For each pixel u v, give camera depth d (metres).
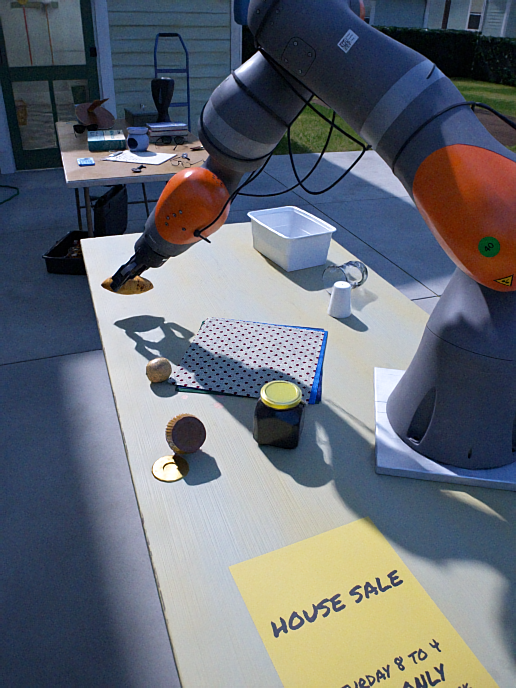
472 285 0.806
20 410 2.117
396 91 0.692
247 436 0.908
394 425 0.897
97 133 2.878
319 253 1.497
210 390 1.010
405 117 0.695
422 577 0.685
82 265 3.143
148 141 2.718
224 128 0.854
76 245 3.427
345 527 0.750
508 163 0.643
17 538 1.604
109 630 1.372
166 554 0.706
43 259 3.378
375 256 3.553
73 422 2.067
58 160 5.244
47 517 1.676
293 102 0.850
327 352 1.137
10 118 4.908
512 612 0.643
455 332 0.788
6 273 3.192
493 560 0.707
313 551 0.715
